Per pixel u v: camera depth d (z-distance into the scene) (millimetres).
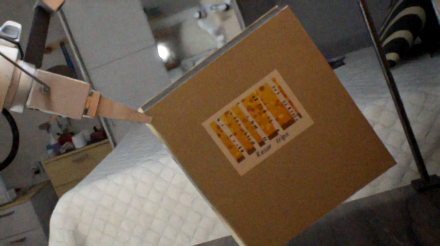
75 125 4939
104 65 4177
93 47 4173
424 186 1345
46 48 4794
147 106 771
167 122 741
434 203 1268
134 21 4069
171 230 1887
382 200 1386
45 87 624
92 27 4148
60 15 4151
